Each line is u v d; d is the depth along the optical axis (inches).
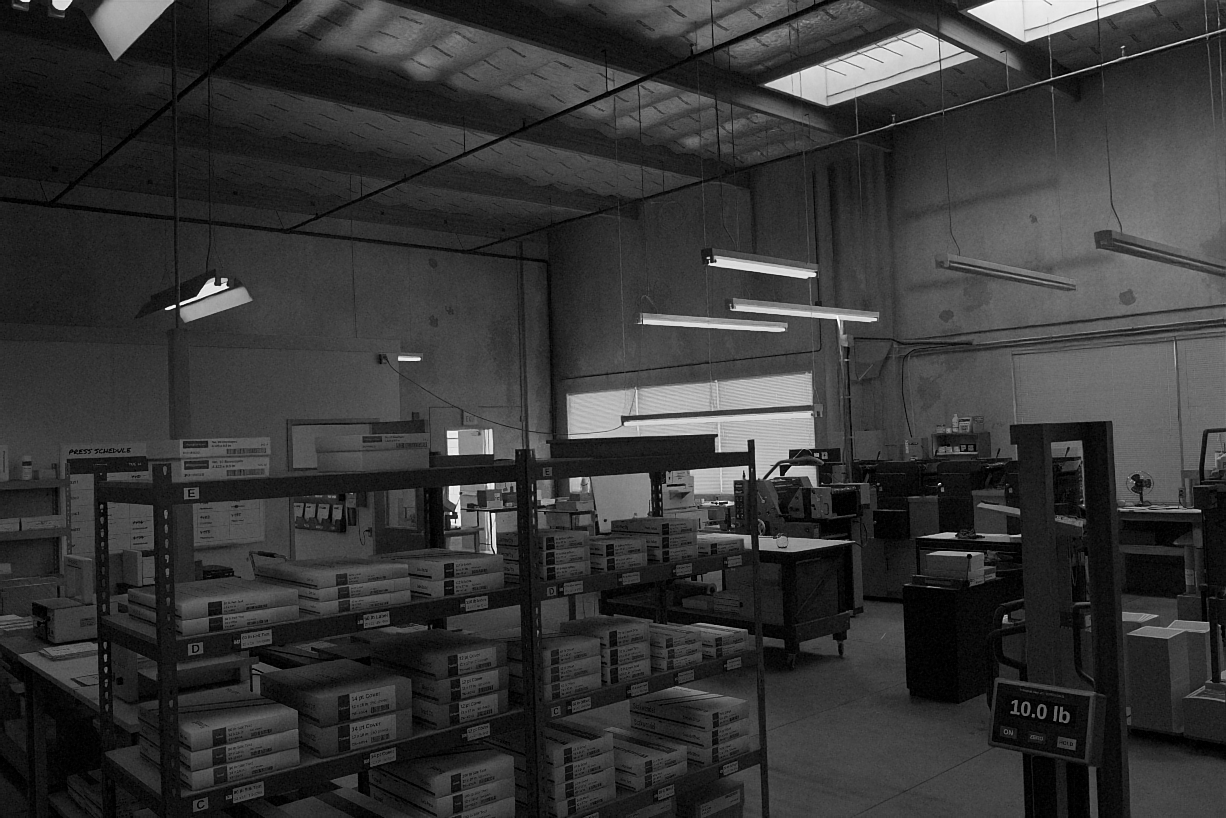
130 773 112.17
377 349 414.89
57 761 212.75
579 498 562.29
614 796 145.10
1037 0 390.15
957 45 373.93
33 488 327.17
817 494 372.25
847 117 486.71
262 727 110.68
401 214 644.74
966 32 374.31
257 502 377.52
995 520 384.92
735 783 165.91
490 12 344.15
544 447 712.50
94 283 521.23
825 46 404.93
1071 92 436.29
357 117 464.95
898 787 202.02
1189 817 179.28
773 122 492.91
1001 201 470.19
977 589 270.58
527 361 706.22
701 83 415.90
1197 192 407.01
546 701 137.45
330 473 117.48
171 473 104.87
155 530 104.47
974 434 480.65
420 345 652.83
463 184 564.24
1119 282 430.47
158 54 361.10
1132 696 226.61
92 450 339.49
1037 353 459.11
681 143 530.05
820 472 445.36
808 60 412.81
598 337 684.34
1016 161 464.56
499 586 133.07
